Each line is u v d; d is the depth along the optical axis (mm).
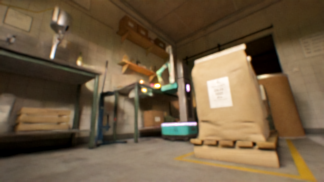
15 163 893
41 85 1686
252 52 5436
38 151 1361
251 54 5600
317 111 2292
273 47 5129
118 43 2744
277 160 646
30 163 880
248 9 3294
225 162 765
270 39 4631
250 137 732
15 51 1095
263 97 1543
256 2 3175
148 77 3233
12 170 738
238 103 788
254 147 711
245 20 3295
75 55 2065
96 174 633
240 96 794
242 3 3210
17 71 1467
